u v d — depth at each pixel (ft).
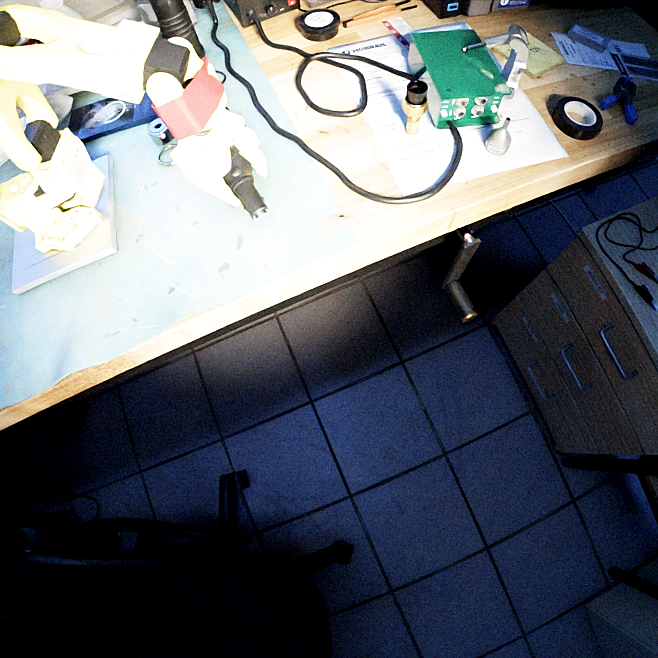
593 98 1.340
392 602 3.174
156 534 2.273
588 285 2.077
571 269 2.175
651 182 4.064
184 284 1.239
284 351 3.916
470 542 3.254
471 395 3.619
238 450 3.689
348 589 3.244
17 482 3.598
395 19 1.554
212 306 1.207
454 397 3.631
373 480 3.498
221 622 1.838
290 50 1.532
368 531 3.375
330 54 1.459
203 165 0.990
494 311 3.819
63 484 3.745
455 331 3.804
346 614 3.180
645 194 4.032
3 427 1.322
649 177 4.086
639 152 1.326
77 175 1.092
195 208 1.334
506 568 3.149
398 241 1.289
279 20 1.628
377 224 1.254
